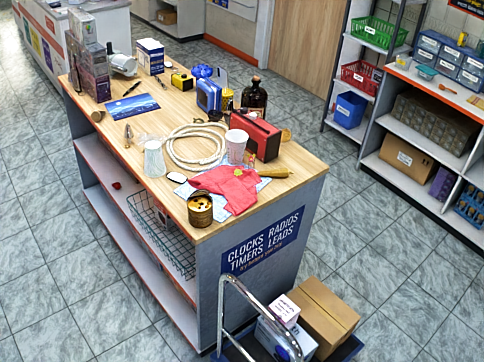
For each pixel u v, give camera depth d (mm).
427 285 2121
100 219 2168
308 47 3615
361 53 3038
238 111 1435
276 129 1362
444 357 1756
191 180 1263
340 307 1597
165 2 4898
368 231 2435
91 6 2774
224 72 1613
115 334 1761
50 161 2712
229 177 1293
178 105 1666
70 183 2552
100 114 1516
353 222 2489
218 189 1251
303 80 3839
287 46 3826
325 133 3279
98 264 2071
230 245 1250
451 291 2089
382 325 1908
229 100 1578
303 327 1576
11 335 1659
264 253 1454
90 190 2319
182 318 1725
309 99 3724
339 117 3100
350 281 2124
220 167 1342
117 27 2951
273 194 1278
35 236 2165
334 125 3128
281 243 1506
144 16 4970
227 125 1572
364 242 2360
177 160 1374
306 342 1482
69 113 1970
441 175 2469
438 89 2166
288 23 3688
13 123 3061
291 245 1587
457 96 2128
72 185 2538
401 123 2629
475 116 1974
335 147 3131
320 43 3480
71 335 1720
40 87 3573
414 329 1890
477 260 2284
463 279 2161
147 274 1895
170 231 1627
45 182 2535
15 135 2929
